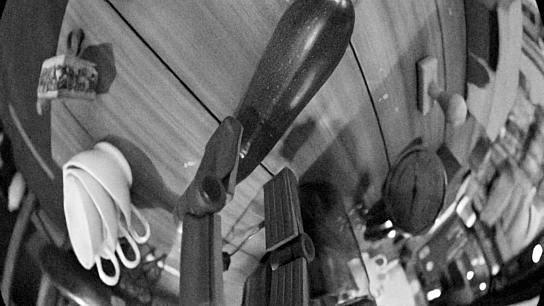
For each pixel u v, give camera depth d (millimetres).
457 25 122
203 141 183
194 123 171
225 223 262
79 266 239
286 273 92
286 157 208
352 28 99
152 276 2252
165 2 107
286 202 111
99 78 122
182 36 126
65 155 153
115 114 147
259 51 144
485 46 92
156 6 107
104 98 134
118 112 147
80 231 124
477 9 78
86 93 104
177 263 1970
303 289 78
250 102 129
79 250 112
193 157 192
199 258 54
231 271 363
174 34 123
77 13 76
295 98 118
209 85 153
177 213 69
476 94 149
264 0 121
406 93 178
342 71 160
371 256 455
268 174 219
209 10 119
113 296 272
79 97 94
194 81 149
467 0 90
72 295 174
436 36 136
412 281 898
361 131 202
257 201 243
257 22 130
